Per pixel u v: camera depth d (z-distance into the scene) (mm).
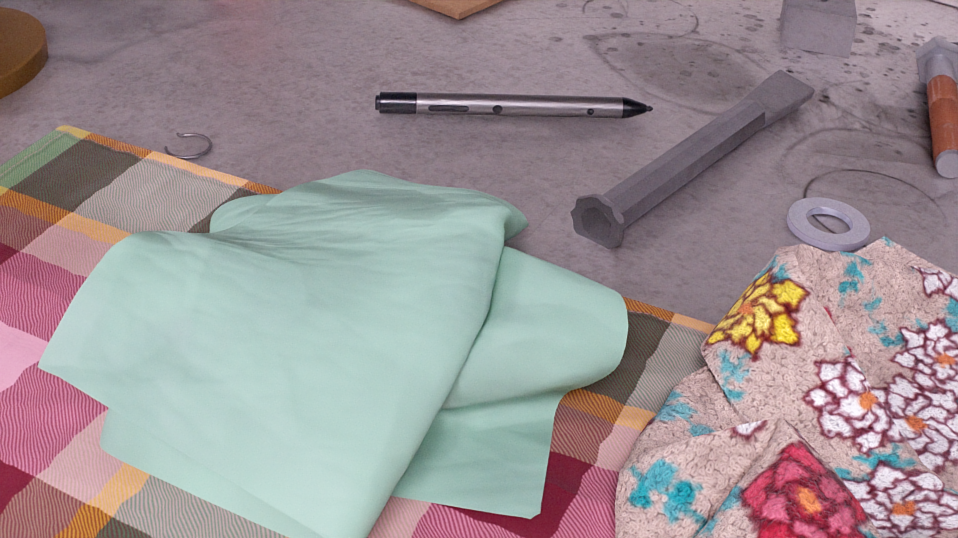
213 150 526
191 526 343
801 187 527
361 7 665
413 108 555
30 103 557
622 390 406
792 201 516
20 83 569
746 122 545
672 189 503
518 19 661
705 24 672
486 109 557
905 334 430
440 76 597
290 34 631
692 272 467
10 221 470
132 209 482
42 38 591
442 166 524
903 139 572
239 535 341
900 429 387
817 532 291
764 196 518
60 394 387
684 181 509
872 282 428
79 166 508
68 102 559
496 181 516
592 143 548
